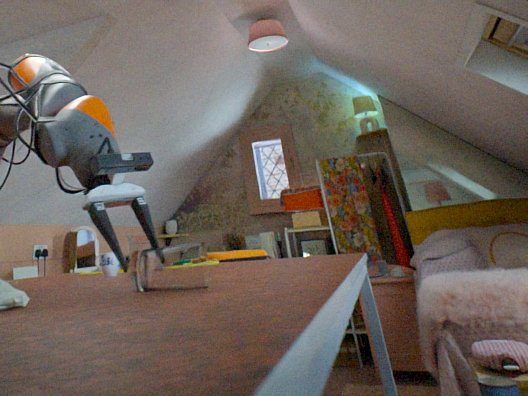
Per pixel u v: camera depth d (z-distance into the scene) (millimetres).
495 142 3450
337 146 4659
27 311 604
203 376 233
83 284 1101
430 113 3842
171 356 283
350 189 4211
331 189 4274
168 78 3531
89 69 2831
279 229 4579
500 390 978
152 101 3543
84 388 229
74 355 308
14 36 2878
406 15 2419
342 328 601
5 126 1337
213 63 3912
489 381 1039
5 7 2544
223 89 4318
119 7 2729
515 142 3168
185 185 4900
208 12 3439
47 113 1050
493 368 1670
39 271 3218
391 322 3257
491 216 3535
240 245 4675
